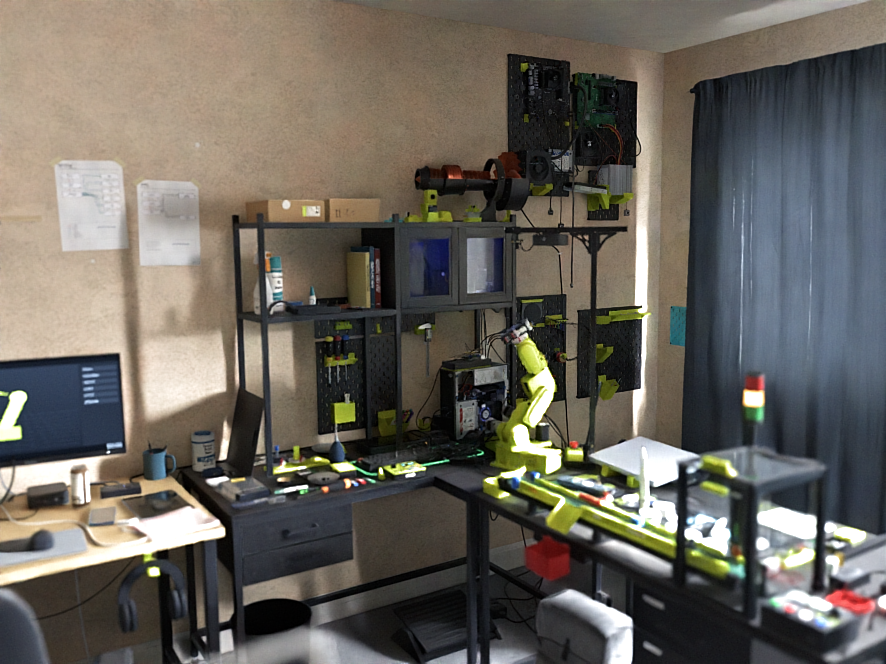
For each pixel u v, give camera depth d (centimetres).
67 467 275.3
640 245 411.9
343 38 314.4
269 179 303.7
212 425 300.9
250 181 299.9
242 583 249.1
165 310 287.8
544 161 360.0
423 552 357.7
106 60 269.8
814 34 339.7
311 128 310.8
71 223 268.7
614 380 394.4
